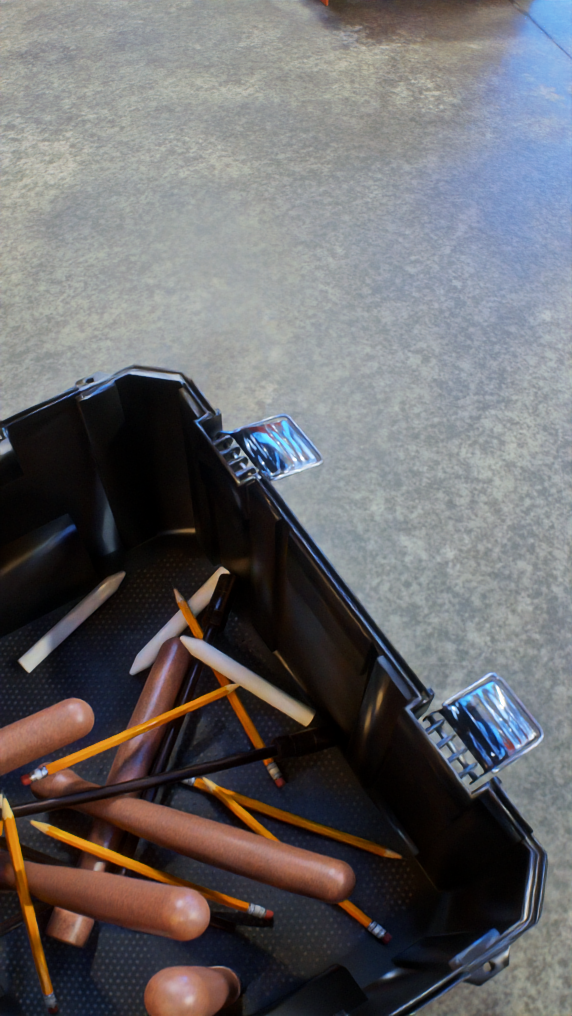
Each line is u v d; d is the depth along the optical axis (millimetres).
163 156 1050
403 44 1274
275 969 505
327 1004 429
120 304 876
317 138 1075
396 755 502
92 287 893
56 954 507
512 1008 491
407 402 795
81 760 533
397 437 770
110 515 656
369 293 885
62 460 576
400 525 715
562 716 615
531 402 797
